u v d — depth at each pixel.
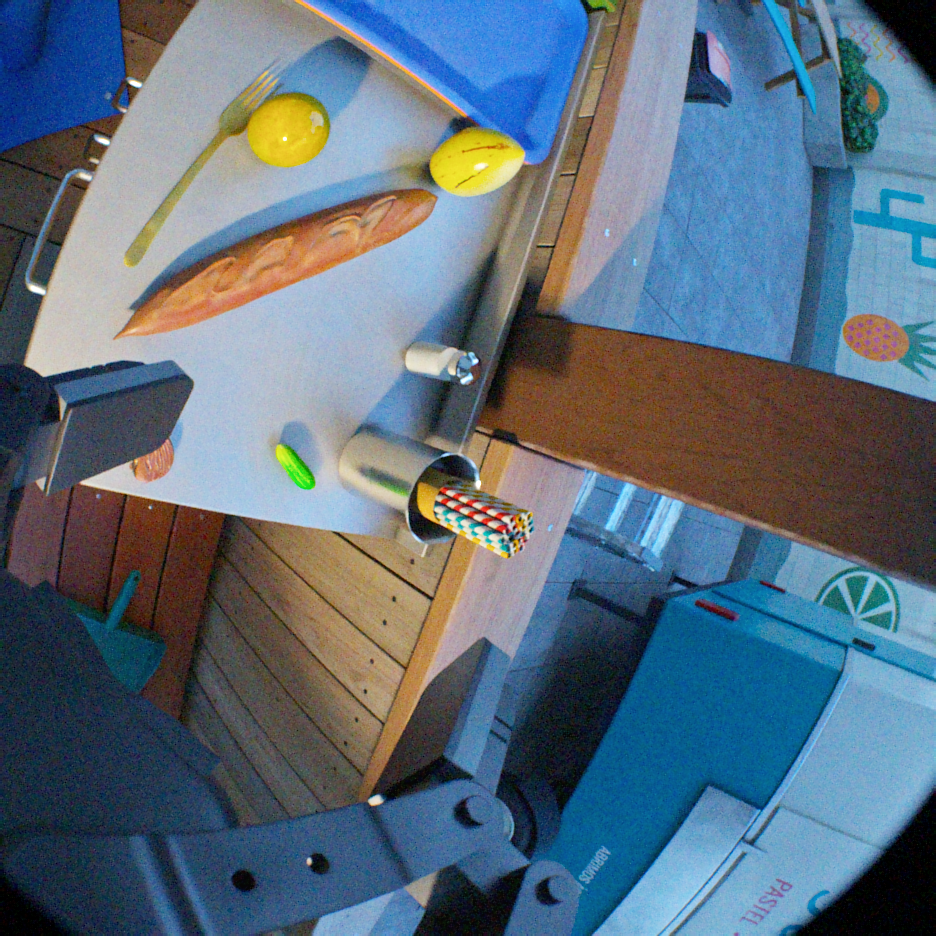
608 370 0.517
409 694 0.587
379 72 0.462
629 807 2.085
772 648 1.842
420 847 0.056
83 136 0.935
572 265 0.565
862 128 3.924
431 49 0.468
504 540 0.423
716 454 0.423
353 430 0.558
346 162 0.473
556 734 3.286
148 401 0.101
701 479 0.428
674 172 2.561
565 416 0.542
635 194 0.615
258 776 0.796
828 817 1.384
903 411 0.305
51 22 0.746
